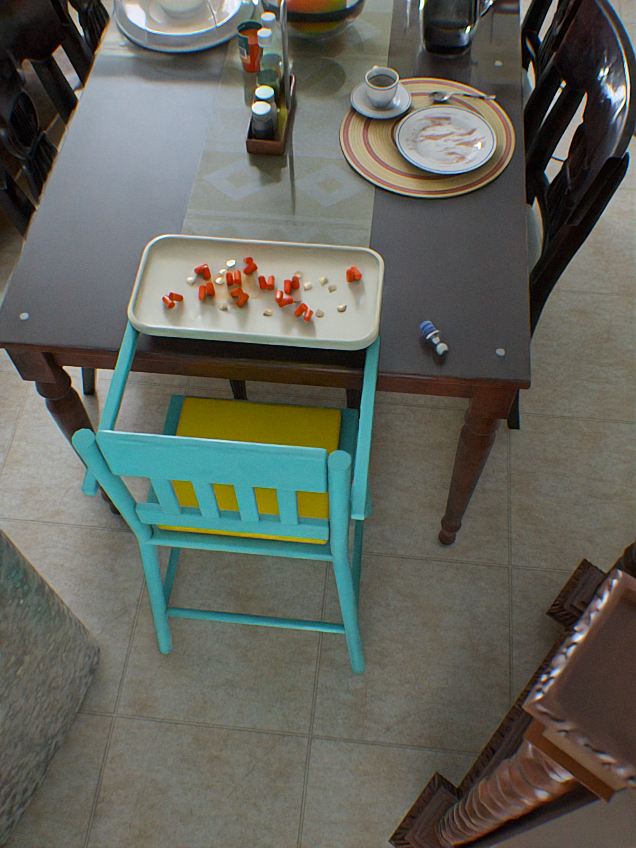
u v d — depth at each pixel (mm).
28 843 1658
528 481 2051
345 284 1344
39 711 1556
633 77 1424
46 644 1507
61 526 2009
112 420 1234
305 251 1379
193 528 1376
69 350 1369
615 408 2154
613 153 1323
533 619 1874
